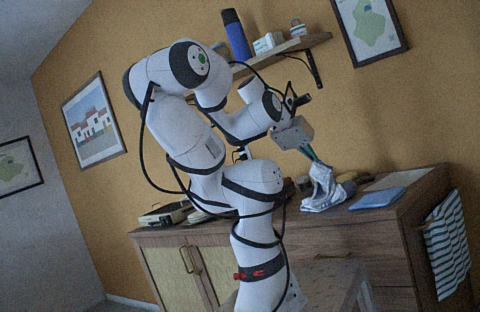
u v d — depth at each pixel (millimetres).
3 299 3582
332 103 1765
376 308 1236
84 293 4116
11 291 3648
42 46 3375
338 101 1741
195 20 2192
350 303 1046
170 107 907
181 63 880
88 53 3090
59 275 3988
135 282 3631
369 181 1611
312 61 1766
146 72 925
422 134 1518
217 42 2128
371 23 1524
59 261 4017
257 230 1047
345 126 1752
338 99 1738
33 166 4011
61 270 4012
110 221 3614
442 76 1400
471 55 1302
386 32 1493
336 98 1744
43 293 3846
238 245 1064
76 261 4131
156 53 932
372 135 1673
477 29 1259
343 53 1659
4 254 3678
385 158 1659
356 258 1234
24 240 3831
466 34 1292
